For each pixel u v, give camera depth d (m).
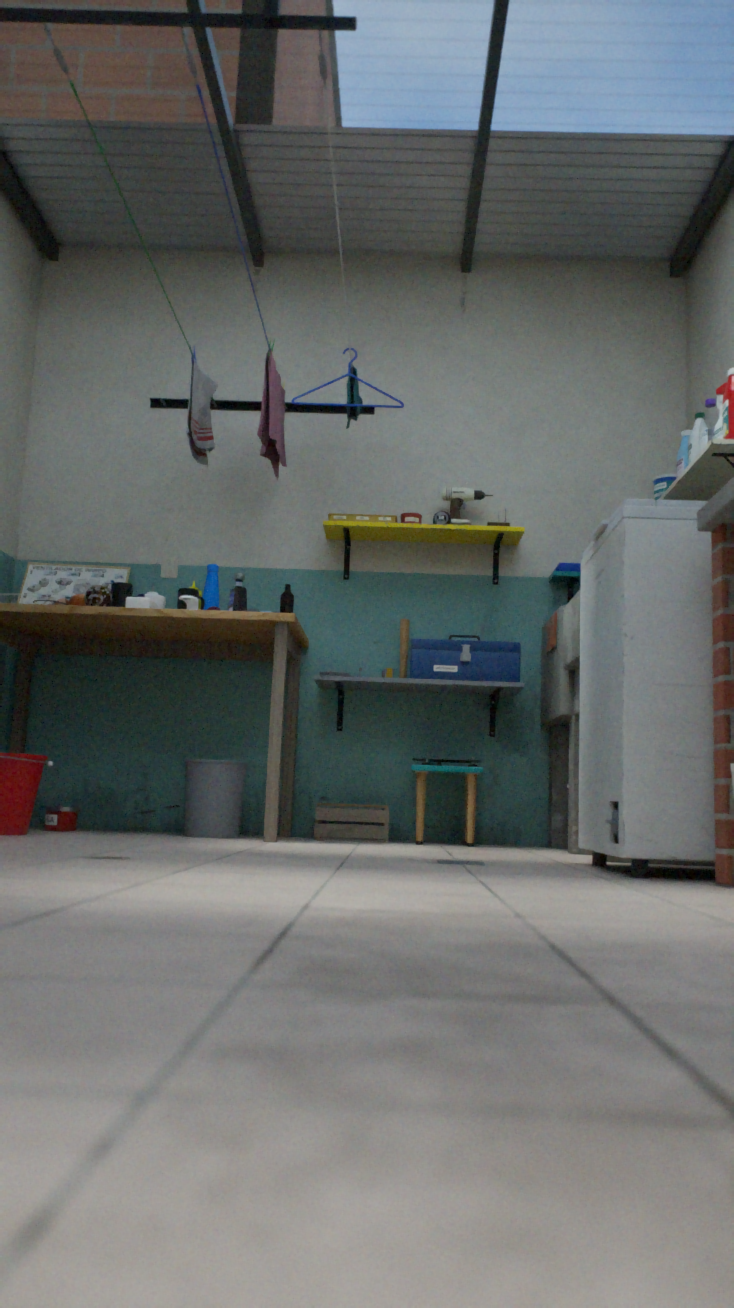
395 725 4.059
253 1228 0.353
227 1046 0.606
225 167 3.792
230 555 4.175
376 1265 0.328
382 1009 0.731
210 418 4.040
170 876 1.846
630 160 3.673
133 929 1.110
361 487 4.209
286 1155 0.425
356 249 4.307
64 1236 0.341
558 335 4.294
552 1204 0.384
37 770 3.311
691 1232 0.365
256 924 1.194
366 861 2.544
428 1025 0.685
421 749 4.043
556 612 3.692
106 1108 0.480
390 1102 0.506
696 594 2.380
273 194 3.942
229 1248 0.337
